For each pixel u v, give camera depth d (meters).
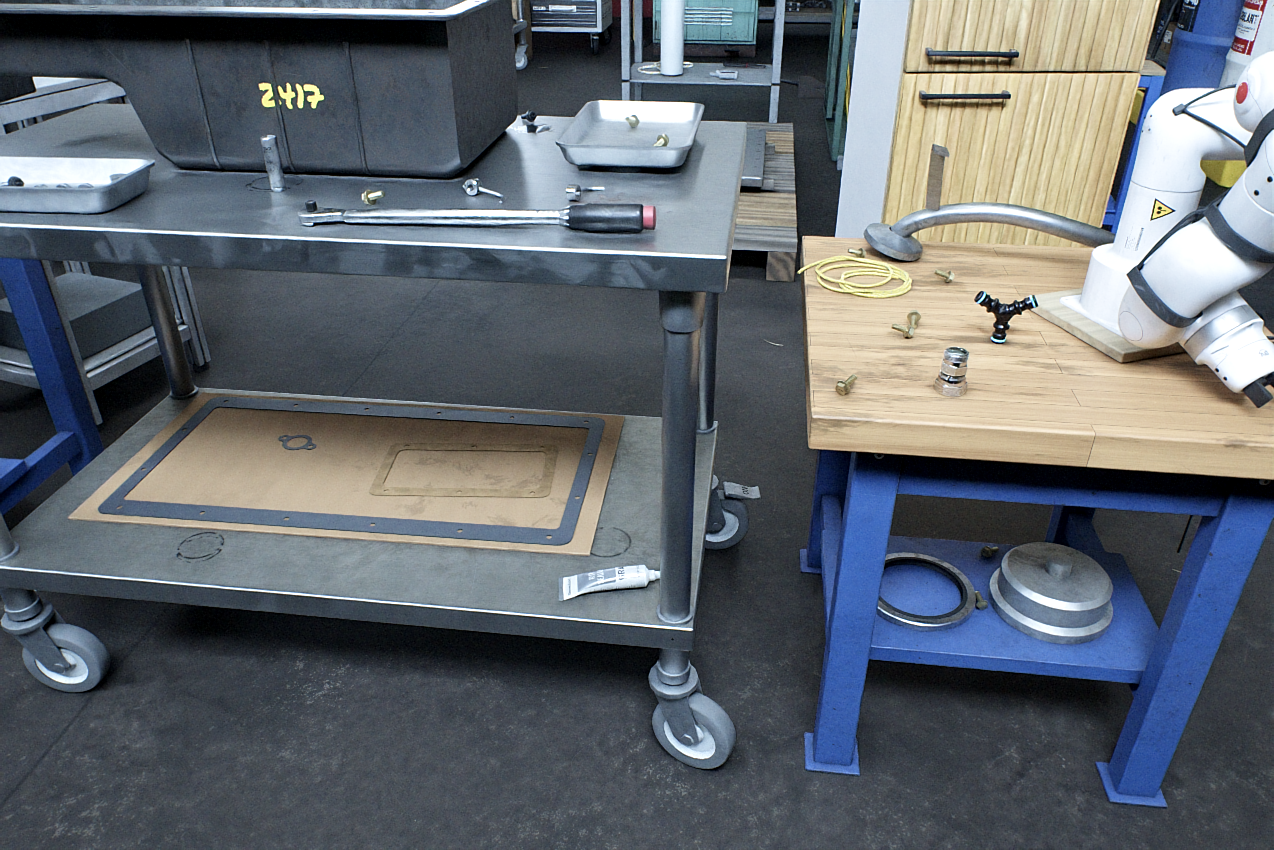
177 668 1.562
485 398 2.357
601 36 6.981
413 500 1.502
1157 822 1.307
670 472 1.140
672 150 1.179
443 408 1.758
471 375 2.464
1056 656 1.305
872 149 2.473
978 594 1.392
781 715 1.473
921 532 1.878
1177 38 4.489
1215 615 1.164
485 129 1.269
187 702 1.498
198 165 1.225
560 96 5.485
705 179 1.197
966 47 2.145
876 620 1.368
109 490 1.527
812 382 1.107
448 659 1.578
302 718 1.469
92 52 1.161
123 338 2.303
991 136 2.247
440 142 1.161
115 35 1.147
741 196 3.345
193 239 1.030
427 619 1.305
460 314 2.801
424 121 1.150
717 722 1.321
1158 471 1.019
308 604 1.321
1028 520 1.912
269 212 1.085
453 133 1.153
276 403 1.772
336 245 1.011
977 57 2.156
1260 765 1.389
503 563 1.371
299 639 1.620
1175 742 1.276
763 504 1.962
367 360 2.540
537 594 1.312
